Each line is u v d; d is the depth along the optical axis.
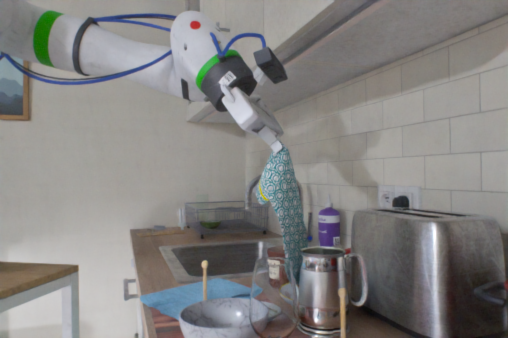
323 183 1.361
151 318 0.748
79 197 1.917
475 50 0.777
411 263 0.636
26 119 1.828
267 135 0.723
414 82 0.938
